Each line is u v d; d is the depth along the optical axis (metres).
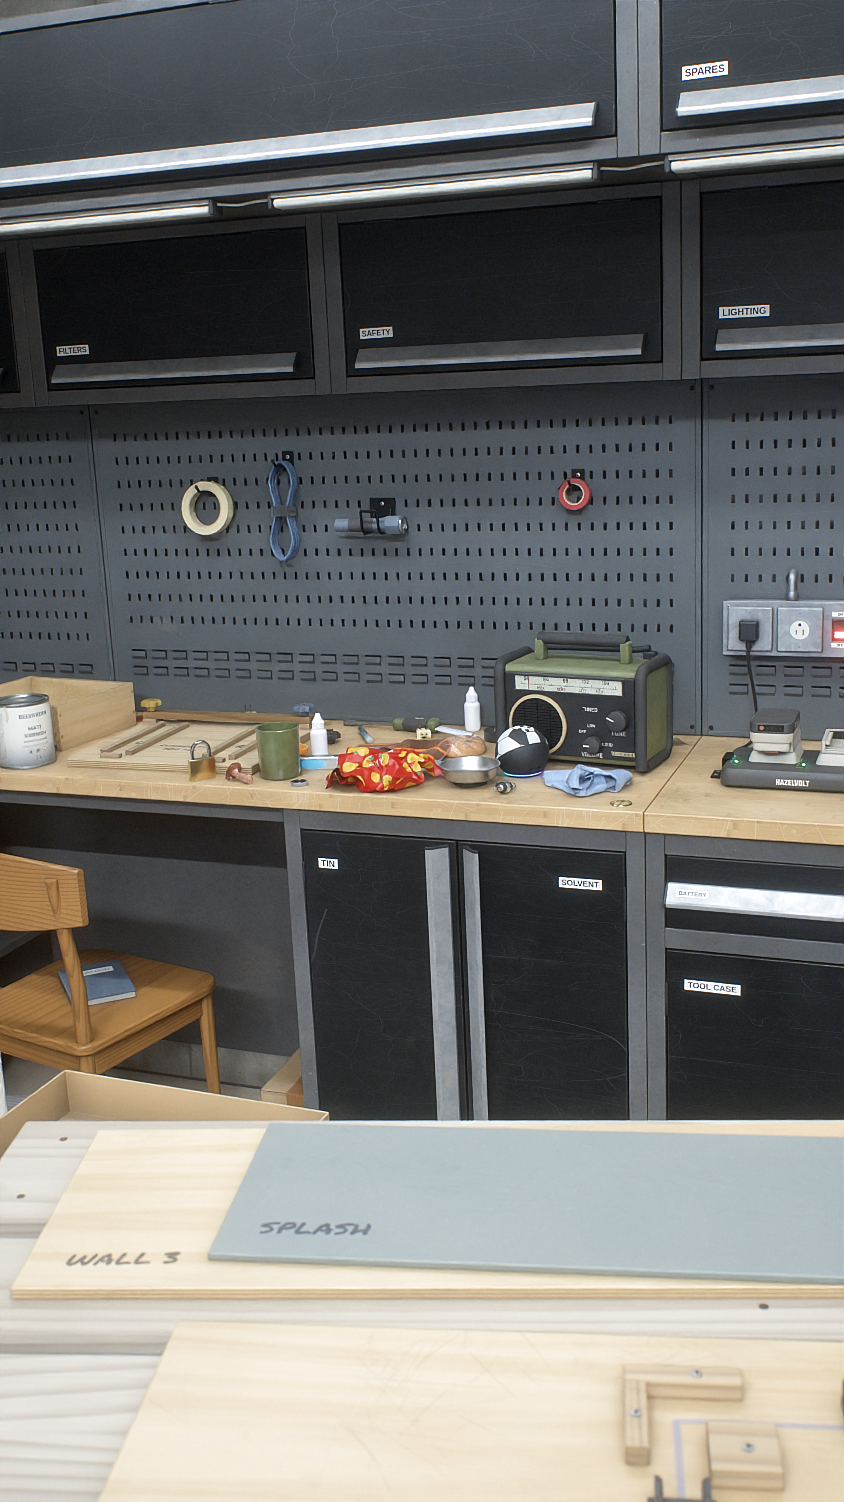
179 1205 1.005
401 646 3.098
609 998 2.552
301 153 2.354
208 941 3.530
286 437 3.076
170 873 3.521
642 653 2.918
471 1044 2.661
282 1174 1.027
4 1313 0.911
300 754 2.823
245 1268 0.930
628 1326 0.871
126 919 3.599
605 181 2.498
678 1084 2.545
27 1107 1.640
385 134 2.308
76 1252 0.956
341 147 2.329
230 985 3.538
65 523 3.315
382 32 2.292
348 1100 2.795
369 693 3.150
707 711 2.900
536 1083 2.643
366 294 2.740
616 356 2.606
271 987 3.497
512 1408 0.789
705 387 2.753
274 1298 0.911
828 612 2.732
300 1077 3.111
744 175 2.460
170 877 3.524
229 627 3.231
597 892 2.512
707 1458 0.747
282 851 3.396
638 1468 0.742
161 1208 1.003
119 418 3.203
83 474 3.268
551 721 2.710
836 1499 0.716
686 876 2.449
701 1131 1.071
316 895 2.711
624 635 2.684
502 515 2.952
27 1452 0.790
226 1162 1.058
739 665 2.937
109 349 2.955
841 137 2.111
